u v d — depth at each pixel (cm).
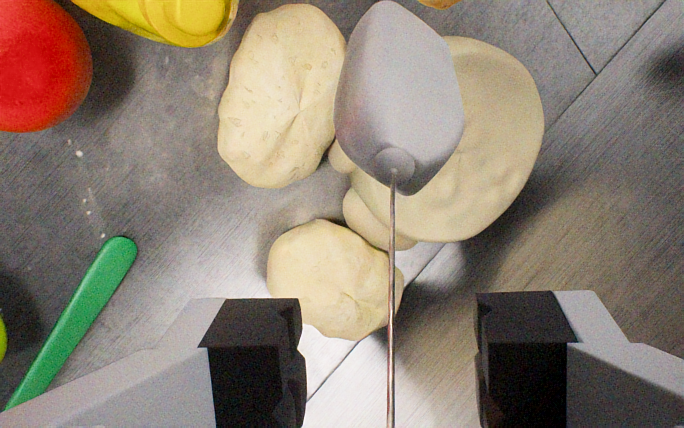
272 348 8.2
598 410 7.5
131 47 46.6
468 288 59.2
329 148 53.3
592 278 52.2
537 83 61.3
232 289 56.6
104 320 53.1
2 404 52.4
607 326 8.1
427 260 63.8
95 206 49.5
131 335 54.5
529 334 8.0
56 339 50.7
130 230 51.2
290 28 46.9
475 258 60.5
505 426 8.2
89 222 49.8
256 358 8.2
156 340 55.5
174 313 55.2
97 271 50.5
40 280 50.0
